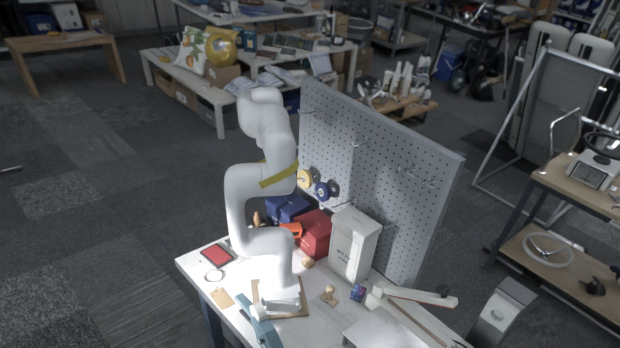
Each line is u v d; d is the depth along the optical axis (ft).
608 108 9.929
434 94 16.975
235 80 11.892
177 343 7.106
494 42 24.125
